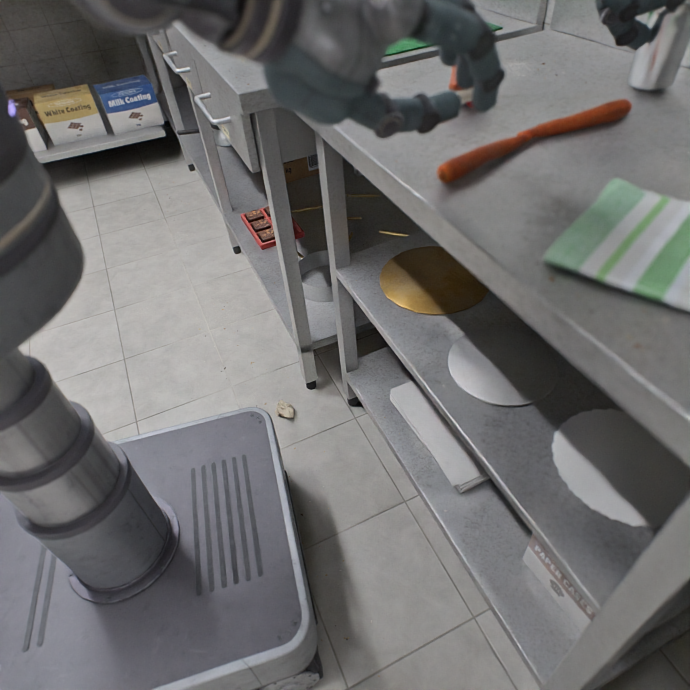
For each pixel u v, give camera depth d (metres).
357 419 1.512
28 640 0.881
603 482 0.746
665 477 0.746
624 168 0.649
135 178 2.774
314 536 1.266
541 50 1.003
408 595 1.153
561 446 0.794
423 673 1.047
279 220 1.178
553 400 0.869
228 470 1.090
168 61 1.461
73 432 0.729
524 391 0.879
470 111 0.817
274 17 0.372
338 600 1.156
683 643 1.058
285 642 0.849
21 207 0.476
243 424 1.175
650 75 0.791
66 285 0.538
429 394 0.908
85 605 0.915
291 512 1.042
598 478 0.751
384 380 1.403
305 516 1.305
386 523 1.276
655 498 0.724
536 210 0.595
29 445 0.671
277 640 0.852
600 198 0.566
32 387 0.662
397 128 0.557
